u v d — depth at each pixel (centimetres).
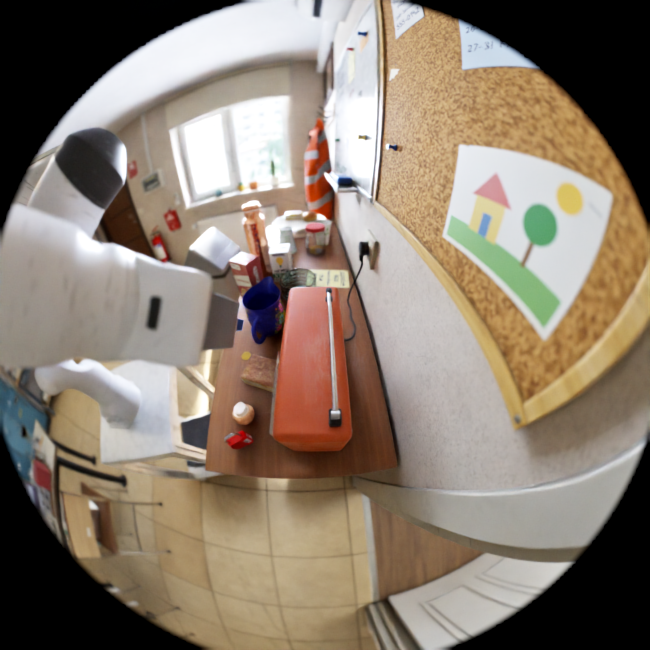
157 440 37.3
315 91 82.3
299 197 171.4
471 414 16.1
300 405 24.7
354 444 35.4
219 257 112.5
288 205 177.1
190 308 10.2
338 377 27.3
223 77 49.1
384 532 69.8
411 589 35.8
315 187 95.7
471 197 11.5
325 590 42.6
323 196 100.9
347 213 74.1
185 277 10.0
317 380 27.1
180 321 9.9
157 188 119.6
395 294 36.7
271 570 51.5
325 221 81.9
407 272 30.5
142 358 9.2
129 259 8.2
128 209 137.7
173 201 143.7
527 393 8.4
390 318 40.5
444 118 9.3
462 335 18.3
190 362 10.6
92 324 5.7
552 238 5.3
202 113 77.0
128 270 7.9
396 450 37.0
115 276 6.9
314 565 56.4
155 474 49.2
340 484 91.8
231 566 48.6
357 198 55.2
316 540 68.4
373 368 46.6
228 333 20.1
